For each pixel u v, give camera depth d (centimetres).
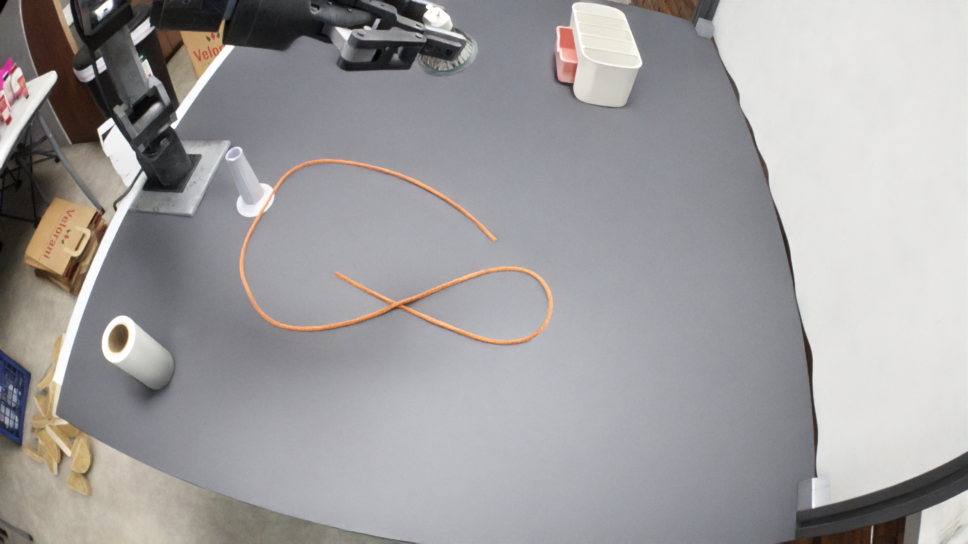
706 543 45.2
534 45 87.5
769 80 73.2
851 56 46.8
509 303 59.1
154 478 107.4
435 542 44.7
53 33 106.0
